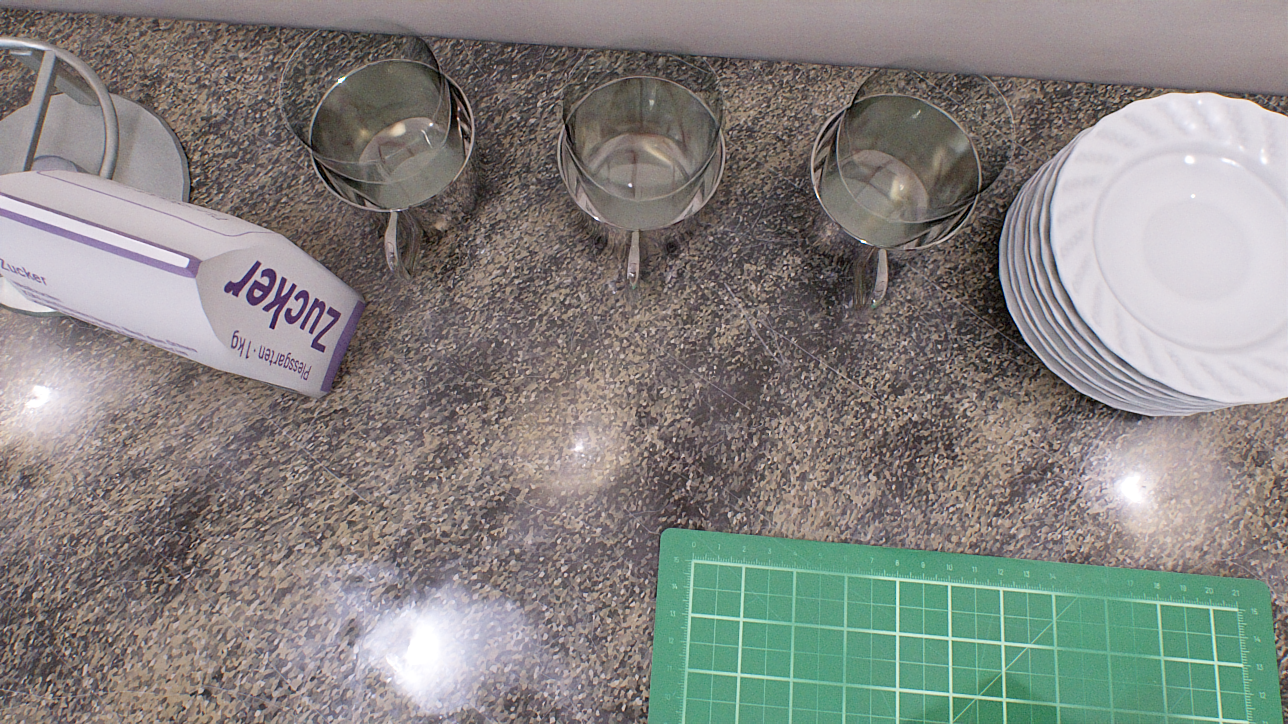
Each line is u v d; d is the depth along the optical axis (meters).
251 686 0.363
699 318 0.402
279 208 0.418
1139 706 0.357
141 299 0.272
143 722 0.360
